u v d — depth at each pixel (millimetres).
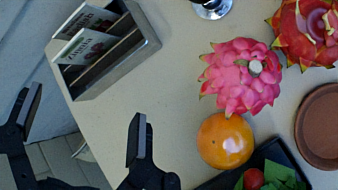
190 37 371
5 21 375
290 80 317
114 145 441
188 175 386
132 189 130
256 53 244
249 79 247
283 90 322
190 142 382
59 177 1127
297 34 216
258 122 338
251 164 341
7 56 473
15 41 452
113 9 384
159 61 394
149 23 391
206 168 374
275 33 256
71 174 1204
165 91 393
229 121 291
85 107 463
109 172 451
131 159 158
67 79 419
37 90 145
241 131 285
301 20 198
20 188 98
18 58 507
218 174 349
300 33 213
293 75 315
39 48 528
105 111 443
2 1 328
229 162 284
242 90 257
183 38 375
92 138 461
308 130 303
